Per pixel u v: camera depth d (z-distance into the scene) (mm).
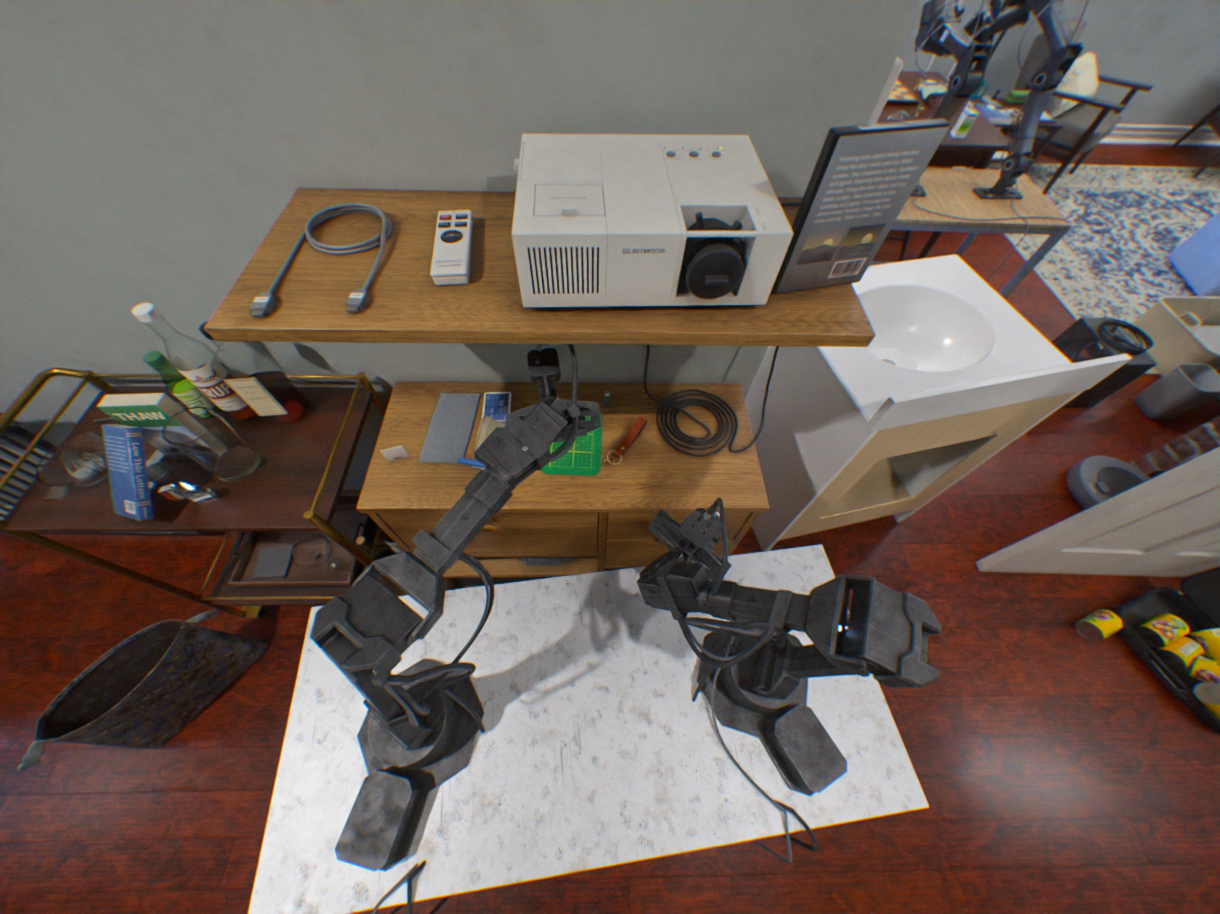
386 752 716
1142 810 1340
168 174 702
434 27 563
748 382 1130
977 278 1347
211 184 716
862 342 583
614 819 743
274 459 974
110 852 1230
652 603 688
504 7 549
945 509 1861
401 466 973
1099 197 3229
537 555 1180
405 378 1099
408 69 598
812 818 751
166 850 1235
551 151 580
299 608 1584
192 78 602
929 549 1765
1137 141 3719
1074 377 1066
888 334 1396
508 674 854
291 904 680
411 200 709
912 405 992
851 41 580
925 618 491
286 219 672
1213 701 1414
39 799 1286
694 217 533
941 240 2900
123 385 1106
